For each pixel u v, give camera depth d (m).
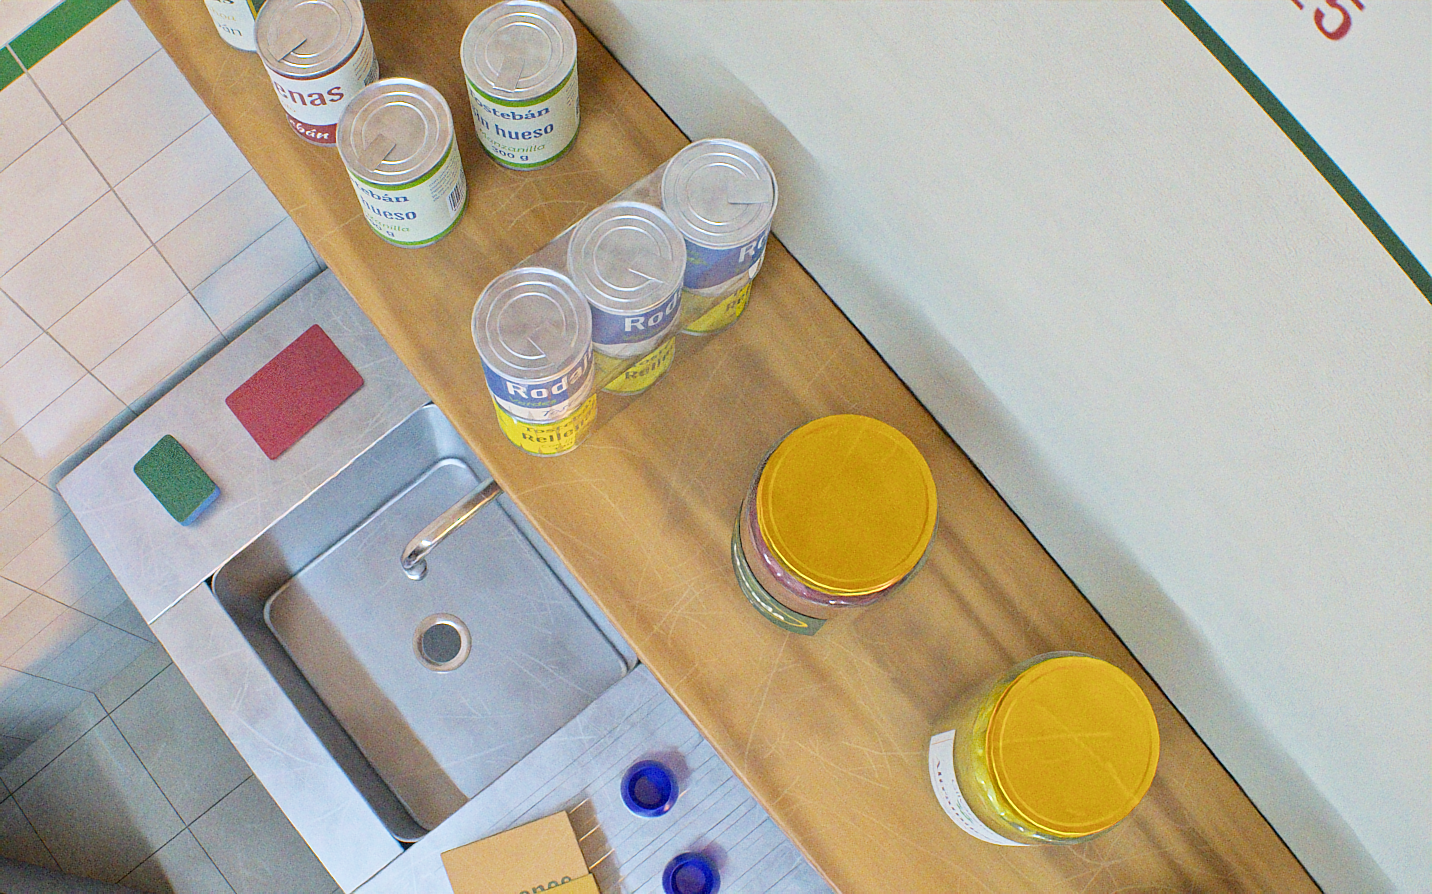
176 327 1.745
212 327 1.815
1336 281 0.539
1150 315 0.683
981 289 0.824
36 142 1.256
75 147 1.307
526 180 1.046
